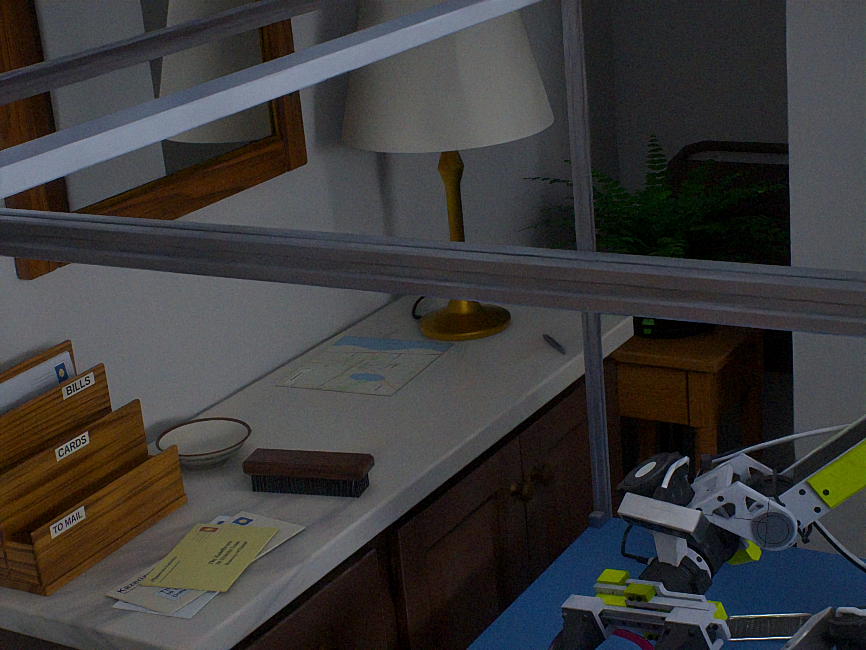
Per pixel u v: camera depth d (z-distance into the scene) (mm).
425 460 2185
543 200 3326
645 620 1633
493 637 2040
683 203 3065
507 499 2388
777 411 3607
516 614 2090
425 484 2155
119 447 2081
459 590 2296
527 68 2491
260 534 2001
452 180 2599
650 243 2970
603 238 2885
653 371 2980
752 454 3186
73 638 1856
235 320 2503
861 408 2665
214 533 2015
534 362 2500
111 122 950
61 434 2060
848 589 2073
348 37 1173
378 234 2819
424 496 2156
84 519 1958
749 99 3403
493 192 3148
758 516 1638
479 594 2348
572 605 1682
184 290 2394
